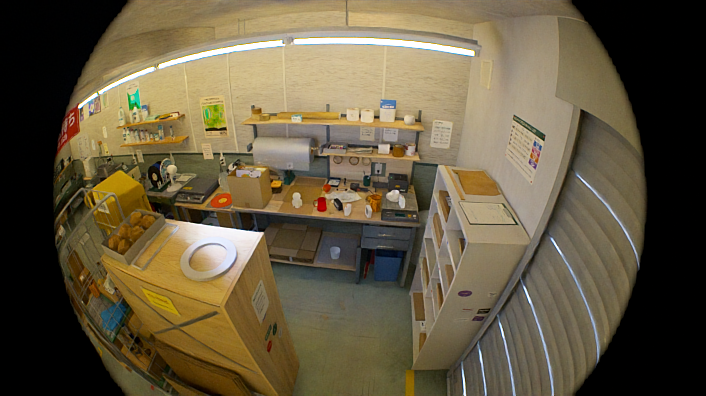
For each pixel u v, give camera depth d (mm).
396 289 2800
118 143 3115
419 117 2531
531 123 1233
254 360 1098
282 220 3455
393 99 2512
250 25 2216
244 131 2857
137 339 1390
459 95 2393
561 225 915
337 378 1918
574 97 617
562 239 891
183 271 954
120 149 3171
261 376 1240
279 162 3019
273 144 2588
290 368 1729
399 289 2800
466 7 1344
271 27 2224
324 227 3431
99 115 2857
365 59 2335
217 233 1208
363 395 1779
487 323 1412
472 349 1579
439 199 1953
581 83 555
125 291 1041
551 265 946
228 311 886
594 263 642
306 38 1522
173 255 1048
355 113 2446
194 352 1261
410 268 3073
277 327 1457
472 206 1455
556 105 963
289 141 2590
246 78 2530
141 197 2103
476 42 1429
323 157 2928
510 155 1514
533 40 1053
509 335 1167
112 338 995
